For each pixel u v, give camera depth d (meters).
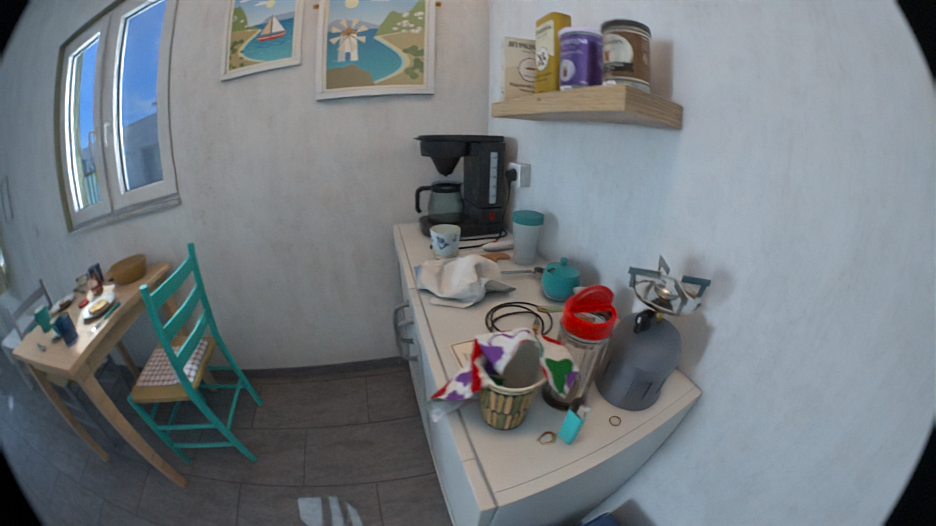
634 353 0.314
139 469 0.446
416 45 0.877
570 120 0.591
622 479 0.426
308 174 0.964
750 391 0.244
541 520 0.361
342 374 1.347
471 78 0.997
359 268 1.175
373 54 0.849
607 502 0.525
